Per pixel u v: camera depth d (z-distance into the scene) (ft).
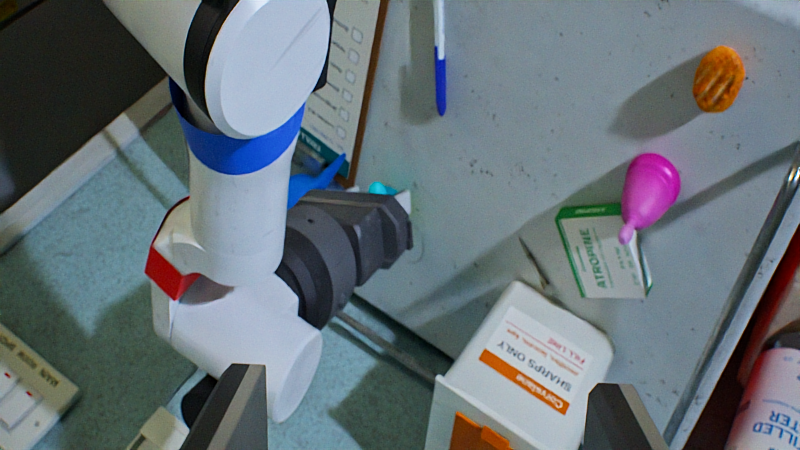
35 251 3.446
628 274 2.348
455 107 2.479
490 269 2.759
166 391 3.091
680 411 2.390
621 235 2.055
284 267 2.133
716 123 2.017
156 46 1.347
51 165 6.762
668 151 2.135
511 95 2.335
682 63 1.988
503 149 2.455
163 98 4.029
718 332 2.164
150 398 3.068
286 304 2.022
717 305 2.296
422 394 3.156
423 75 2.488
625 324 2.533
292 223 2.230
